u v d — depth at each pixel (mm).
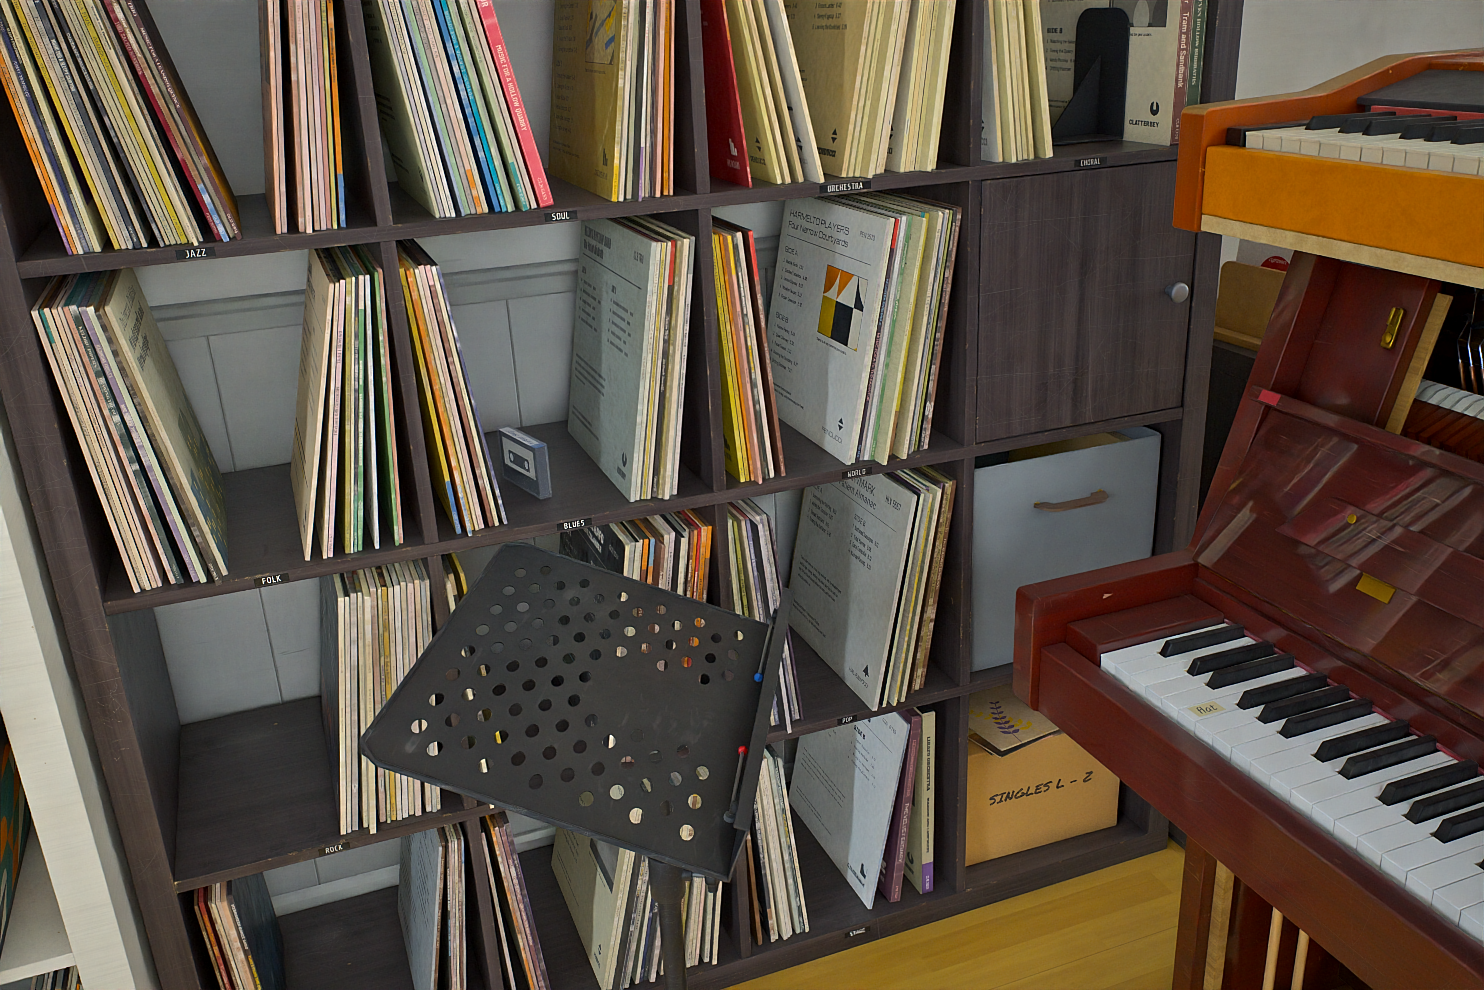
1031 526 1823
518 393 1878
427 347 1403
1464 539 1100
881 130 1533
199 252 1288
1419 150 1044
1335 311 1299
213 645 1834
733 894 1839
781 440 1767
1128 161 1654
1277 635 1261
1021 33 1554
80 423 1317
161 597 1387
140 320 1463
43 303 1296
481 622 1309
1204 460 2208
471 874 1692
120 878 1468
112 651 1385
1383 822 1006
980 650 1864
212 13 1588
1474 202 977
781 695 1722
